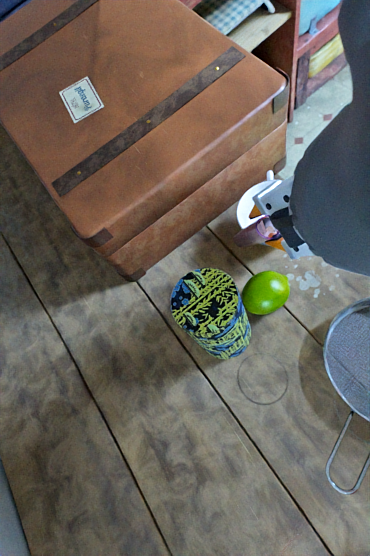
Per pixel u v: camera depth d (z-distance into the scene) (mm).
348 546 393
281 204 281
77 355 548
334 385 424
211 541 420
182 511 437
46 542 462
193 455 456
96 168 480
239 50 502
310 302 495
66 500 473
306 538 402
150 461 466
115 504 458
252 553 408
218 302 365
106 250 476
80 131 517
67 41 602
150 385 503
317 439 432
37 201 695
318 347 470
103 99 531
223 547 416
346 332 468
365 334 464
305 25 1401
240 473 437
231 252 559
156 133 481
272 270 526
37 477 493
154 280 567
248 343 488
